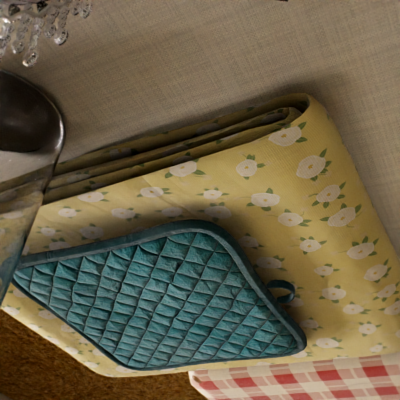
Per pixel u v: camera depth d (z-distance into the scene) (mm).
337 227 355
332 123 315
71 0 280
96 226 401
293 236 368
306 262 389
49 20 280
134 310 440
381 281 400
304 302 436
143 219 387
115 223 395
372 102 321
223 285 396
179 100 337
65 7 278
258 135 315
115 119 355
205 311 425
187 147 338
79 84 336
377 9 277
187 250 368
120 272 397
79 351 552
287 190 330
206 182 334
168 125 354
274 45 300
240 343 461
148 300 425
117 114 351
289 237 370
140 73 325
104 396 2861
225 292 403
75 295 430
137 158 353
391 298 416
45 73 333
